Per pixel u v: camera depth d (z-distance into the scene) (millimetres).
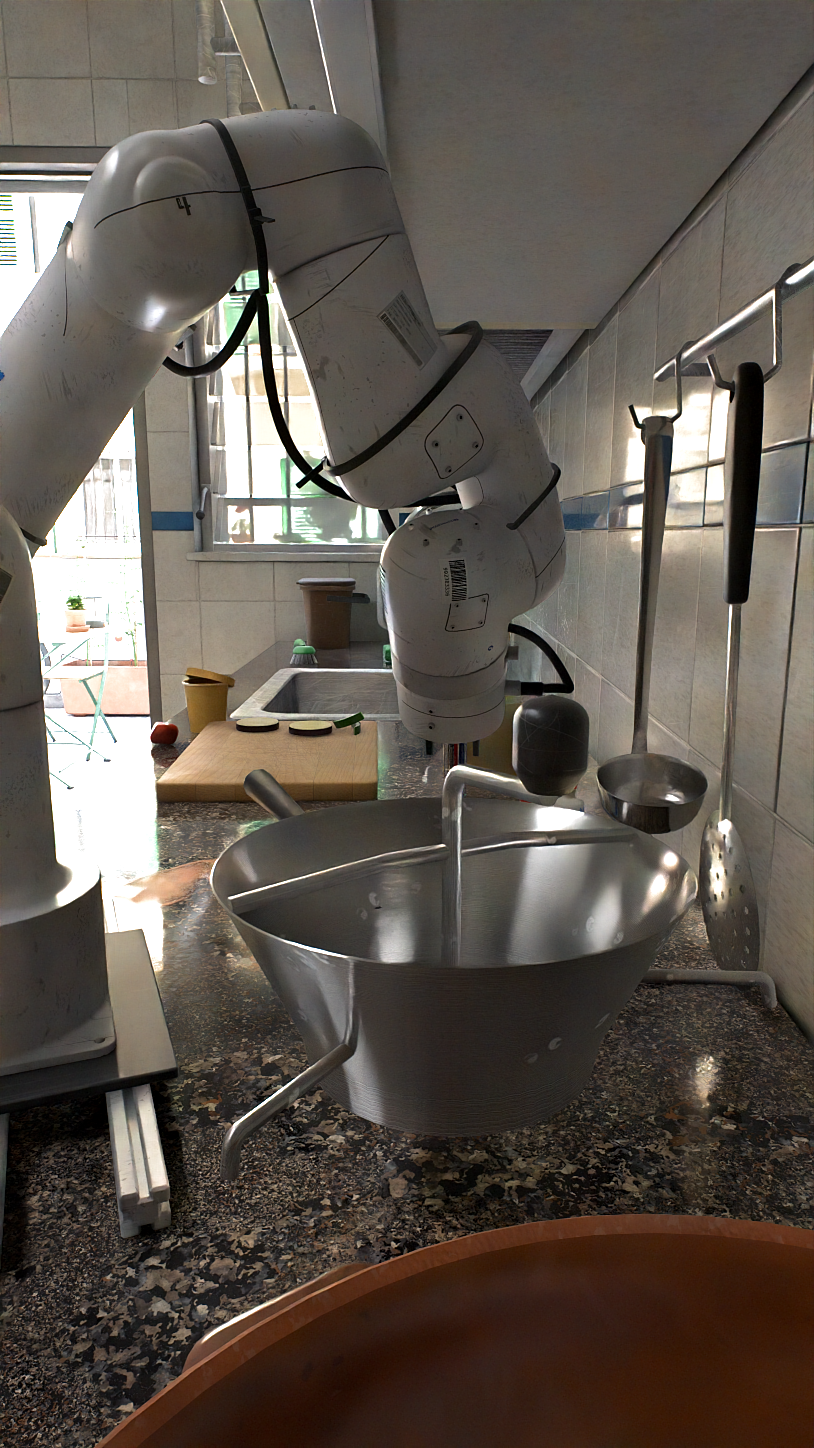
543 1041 328
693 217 802
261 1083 490
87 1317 345
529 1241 216
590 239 855
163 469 2444
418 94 577
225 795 998
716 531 729
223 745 1171
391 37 512
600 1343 214
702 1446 208
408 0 477
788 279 467
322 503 2610
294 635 2532
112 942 596
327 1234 385
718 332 579
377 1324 200
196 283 452
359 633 2529
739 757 672
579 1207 401
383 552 563
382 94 567
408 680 598
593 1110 468
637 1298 216
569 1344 213
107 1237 383
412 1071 334
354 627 2526
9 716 451
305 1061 510
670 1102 476
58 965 466
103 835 889
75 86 2262
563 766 309
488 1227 389
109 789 1049
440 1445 200
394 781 1088
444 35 509
